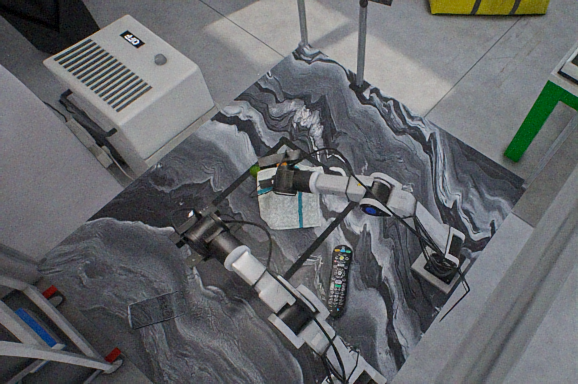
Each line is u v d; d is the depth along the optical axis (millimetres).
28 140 1495
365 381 997
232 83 2469
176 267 1251
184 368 1132
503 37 2759
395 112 1549
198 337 1169
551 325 1953
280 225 1320
